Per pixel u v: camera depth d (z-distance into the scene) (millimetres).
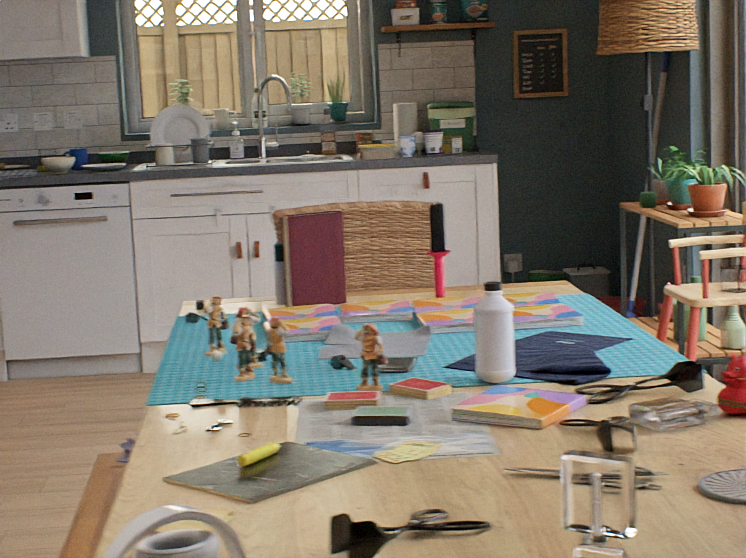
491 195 6409
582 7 6924
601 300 6386
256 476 1987
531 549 1652
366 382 2509
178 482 1978
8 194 6247
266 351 2620
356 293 3635
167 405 2469
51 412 5771
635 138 6517
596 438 2128
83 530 2729
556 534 1701
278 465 2038
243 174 6295
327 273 3456
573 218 7062
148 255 6333
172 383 2640
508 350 2509
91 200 6277
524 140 6991
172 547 1516
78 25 6438
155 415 2399
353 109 7080
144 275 6343
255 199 6343
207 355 2882
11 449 5206
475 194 6412
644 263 6477
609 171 7043
